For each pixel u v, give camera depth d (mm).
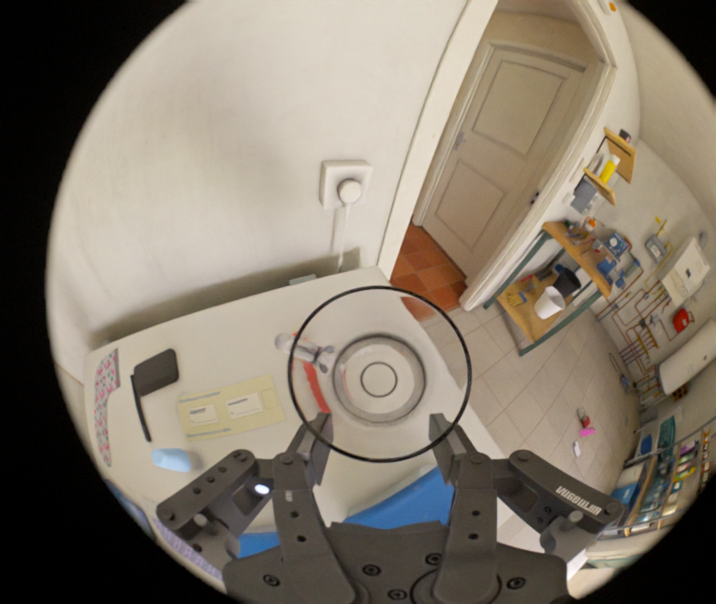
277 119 200
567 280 1680
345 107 240
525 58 691
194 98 85
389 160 363
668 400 916
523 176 1187
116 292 122
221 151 181
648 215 1303
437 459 82
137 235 136
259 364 263
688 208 642
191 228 226
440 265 1908
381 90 239
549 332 1236
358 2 78
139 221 128
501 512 181
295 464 50
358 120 269
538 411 1189
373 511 133
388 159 360
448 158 1673
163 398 140
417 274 1749
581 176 877
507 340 1555
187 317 249
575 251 961
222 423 180
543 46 489
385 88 238
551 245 1682
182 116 91
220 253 300
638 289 1650
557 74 607
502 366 1384
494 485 51
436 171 1762
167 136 92
